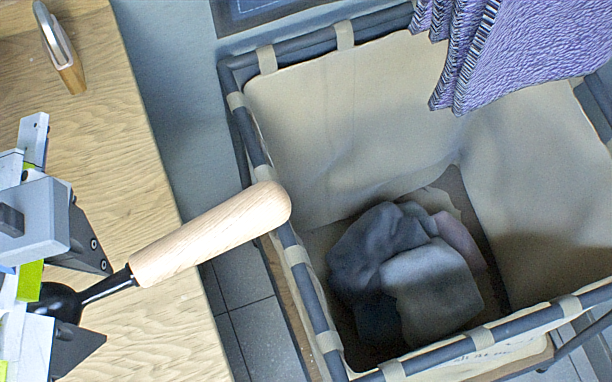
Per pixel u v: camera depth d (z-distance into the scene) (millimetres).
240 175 1347
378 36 1178
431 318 1288
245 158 1290
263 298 1647
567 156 1178
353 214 1541
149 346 726
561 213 1257
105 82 827
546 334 1481
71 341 479
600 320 1223
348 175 1416
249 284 1656
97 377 716
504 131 1305
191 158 1317
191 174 1370
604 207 1090
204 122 1226
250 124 1004
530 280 1337
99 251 517
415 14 661
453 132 1365
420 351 932
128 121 810
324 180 1415
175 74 1081
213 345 725
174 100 1139
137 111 814
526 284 1352
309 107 1175
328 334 903
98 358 722
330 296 1513
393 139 1365
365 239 1318
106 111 814
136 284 520
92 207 776
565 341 1604
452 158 1552
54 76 830
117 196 780
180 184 1390
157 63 1044
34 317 449
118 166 792
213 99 1175
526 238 1388
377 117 1304
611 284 922
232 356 1603
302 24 1081
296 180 1346
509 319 946
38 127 484
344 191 1437
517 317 947
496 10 543
